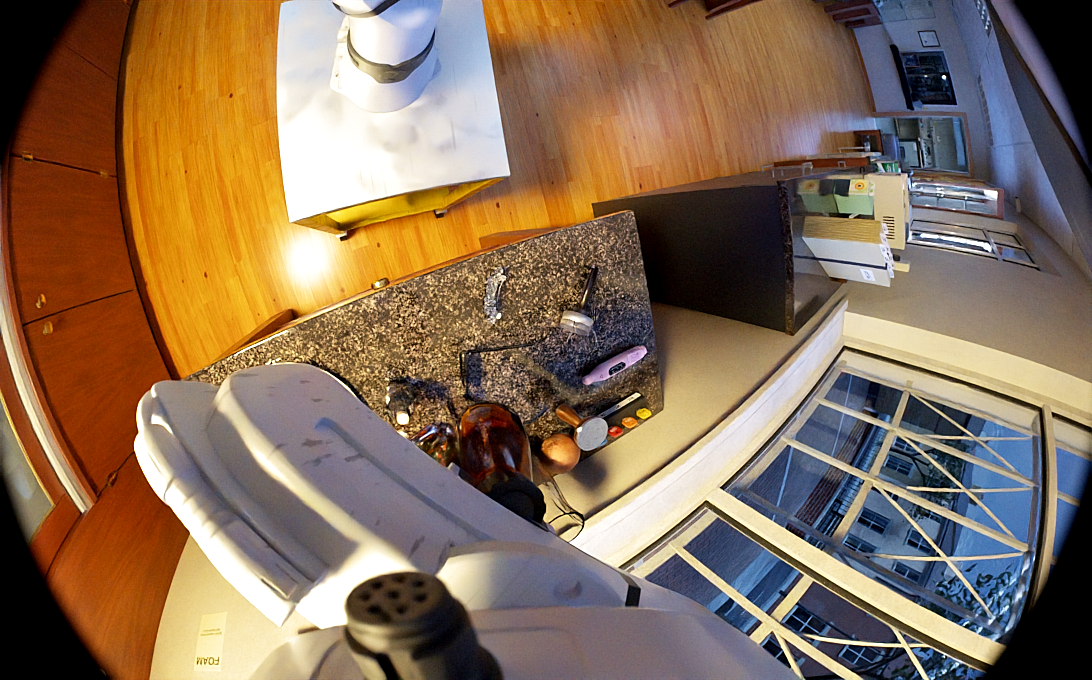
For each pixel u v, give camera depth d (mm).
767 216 775
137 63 396
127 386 484
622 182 1524
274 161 880
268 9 665
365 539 50
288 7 314
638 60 1432
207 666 171
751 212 816
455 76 488
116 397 421
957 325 536
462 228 1249
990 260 688
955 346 507
